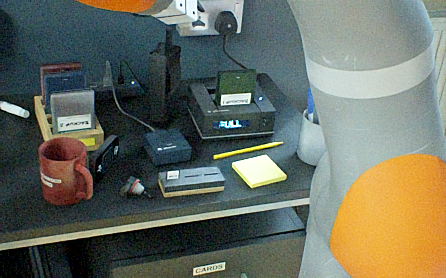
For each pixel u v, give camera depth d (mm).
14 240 1180
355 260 809
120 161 1366
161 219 1262
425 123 752
